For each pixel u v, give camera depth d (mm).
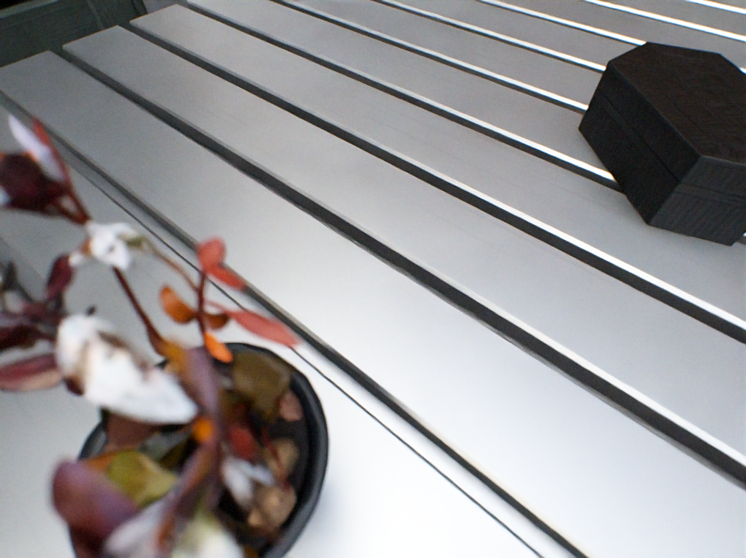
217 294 165
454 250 178
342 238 183
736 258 174
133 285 168
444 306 161
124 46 298
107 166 215
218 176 210
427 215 191
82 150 224
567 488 122
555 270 171
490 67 276
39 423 135
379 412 148
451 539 114
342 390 142
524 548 113
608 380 144
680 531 115
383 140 227
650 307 160
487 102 250
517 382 142
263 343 152
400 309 160
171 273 172
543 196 199
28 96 258
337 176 209
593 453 128
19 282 185
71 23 380
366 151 235
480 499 131
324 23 320
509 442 130
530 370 145
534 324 156
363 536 115
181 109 247
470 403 138
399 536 115
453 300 177
